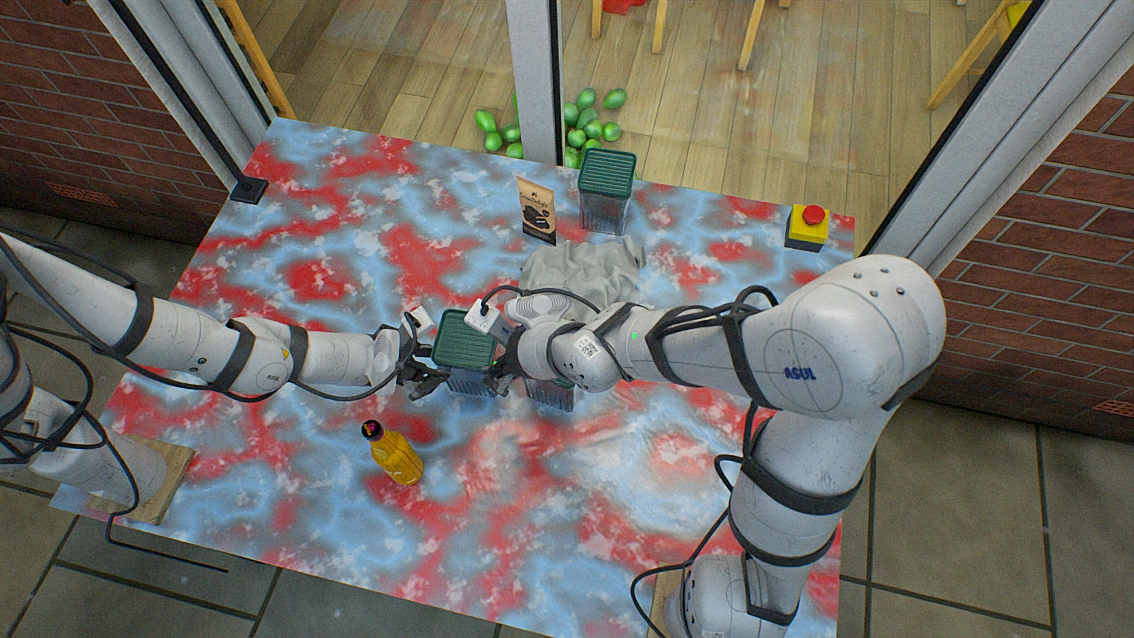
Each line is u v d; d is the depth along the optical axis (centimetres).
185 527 108.2
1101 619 167.0
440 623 168.7
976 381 178.5
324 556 105.9
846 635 166.1
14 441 77.4
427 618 169.2
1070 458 185.9
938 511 179.7
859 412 41.5
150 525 108.5
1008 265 135.3
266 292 128.5
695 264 130.1
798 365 42.6
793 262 130.0
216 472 112.4
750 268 129.5
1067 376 165.9
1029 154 115.9
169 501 109.7
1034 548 175.0
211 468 112.7
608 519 107.9
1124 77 94.8
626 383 118.8
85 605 171.8
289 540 107.1
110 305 63.2
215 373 73.4
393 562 105.3
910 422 191.3
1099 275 131.5
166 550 177.8
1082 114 102.5
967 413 192.3
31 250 57.9
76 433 92.0
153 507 108.3
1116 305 138.1
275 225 135.8
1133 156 105.9
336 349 87.0
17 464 82.8
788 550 57.4
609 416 116.0
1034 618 167.3
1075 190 114.5
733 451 112.8
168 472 110.9
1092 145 105.9
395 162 143.0
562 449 113.4
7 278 58.3
